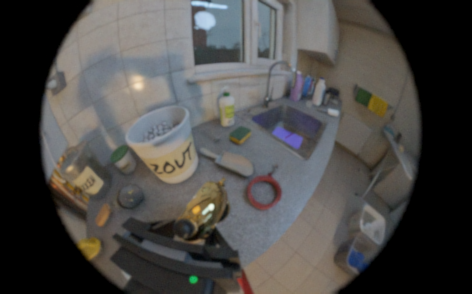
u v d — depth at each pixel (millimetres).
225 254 54
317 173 325
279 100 932
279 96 1026
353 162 1213
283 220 219
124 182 285
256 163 391
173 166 270
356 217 462
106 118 285
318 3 325
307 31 603
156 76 368
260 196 288
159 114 347
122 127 357
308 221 745
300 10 504
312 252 457
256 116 701
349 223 513
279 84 925
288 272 363
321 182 1092
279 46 803
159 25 249
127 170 313
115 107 301
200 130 569
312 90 1226
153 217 213
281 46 817
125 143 394
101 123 272
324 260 326
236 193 300
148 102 399
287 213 234
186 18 290
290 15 572
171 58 366
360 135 1087
